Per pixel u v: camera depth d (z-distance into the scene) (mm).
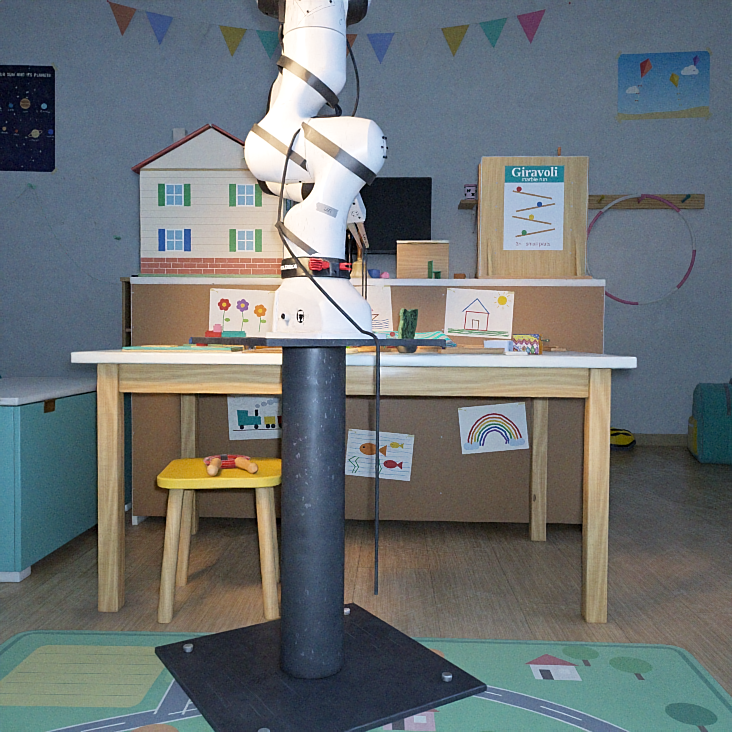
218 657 1361
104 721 1162
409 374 1584
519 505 2300
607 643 1471
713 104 4065
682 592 1779
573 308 2268
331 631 1288
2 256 4252
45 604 1668
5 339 4272
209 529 2305
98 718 1171
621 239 4114
